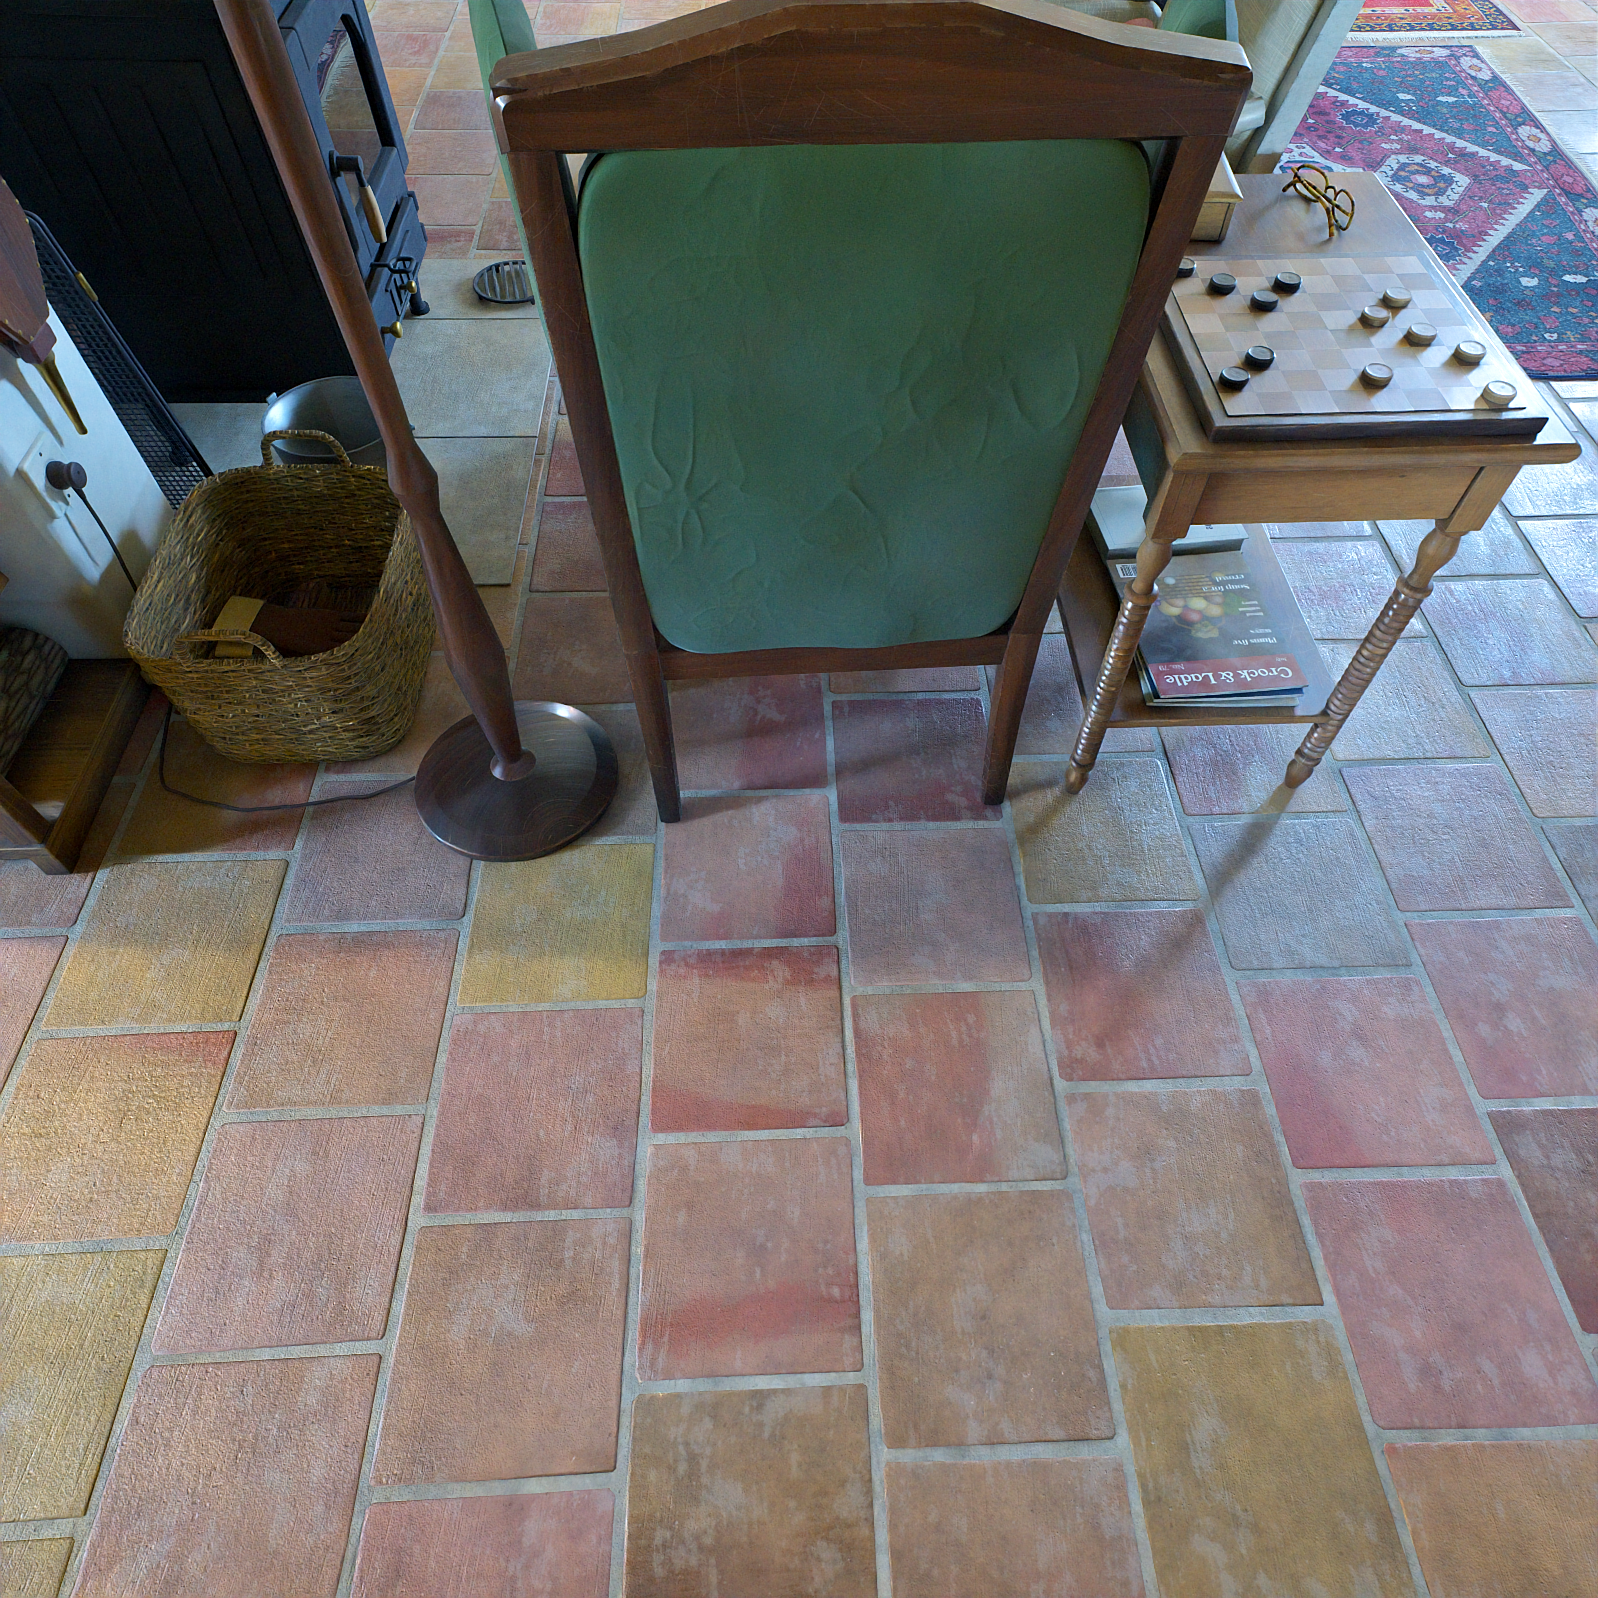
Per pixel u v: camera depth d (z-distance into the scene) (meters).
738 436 1.032
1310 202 1.398
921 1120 1.301
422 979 1.407
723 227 0.836
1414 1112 1.317
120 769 1.607
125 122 1.570
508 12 0.785
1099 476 1.125
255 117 1.572
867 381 0.981
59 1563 1.041
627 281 0.873
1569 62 3.235
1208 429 1.092
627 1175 1.258
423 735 1.653
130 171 1.617
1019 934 1.456
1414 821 1.578
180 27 1.484
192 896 1.478
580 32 3.323
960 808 1.582
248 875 1.499
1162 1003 1.398
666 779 1.503
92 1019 1.370
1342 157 2.851
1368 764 1.643
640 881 1.500
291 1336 1.155
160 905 1.469
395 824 1.553
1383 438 1.098
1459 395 1.109
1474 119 2.988
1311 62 1.448
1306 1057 1.357
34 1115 1.296
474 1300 1.177
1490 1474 1.096
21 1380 1.131
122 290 1.762
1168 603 1.573
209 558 1.659
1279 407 1.095
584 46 0.739
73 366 1.507
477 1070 1.333
